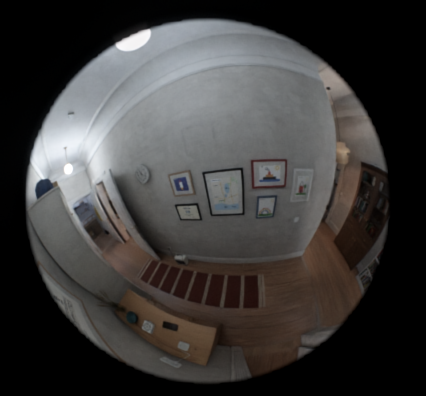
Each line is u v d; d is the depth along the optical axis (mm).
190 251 1817
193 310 959
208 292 1243
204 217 1312
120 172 1297
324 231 1410
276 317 548
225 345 356
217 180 1023
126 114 786
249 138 766
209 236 1472
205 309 967
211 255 1730
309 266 999
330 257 819
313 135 513
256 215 1106
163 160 1053
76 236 382
